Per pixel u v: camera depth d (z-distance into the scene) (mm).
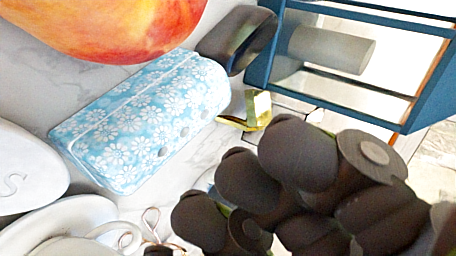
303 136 58
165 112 198
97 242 215
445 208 53
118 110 196
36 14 101
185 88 210
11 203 155
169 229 385
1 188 150
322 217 71
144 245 351
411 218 51
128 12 107
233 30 261
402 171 59
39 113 179
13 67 156
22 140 148
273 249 1748
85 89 196
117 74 212
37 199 163
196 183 382
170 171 325
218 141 385
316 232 69
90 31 109
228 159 77
